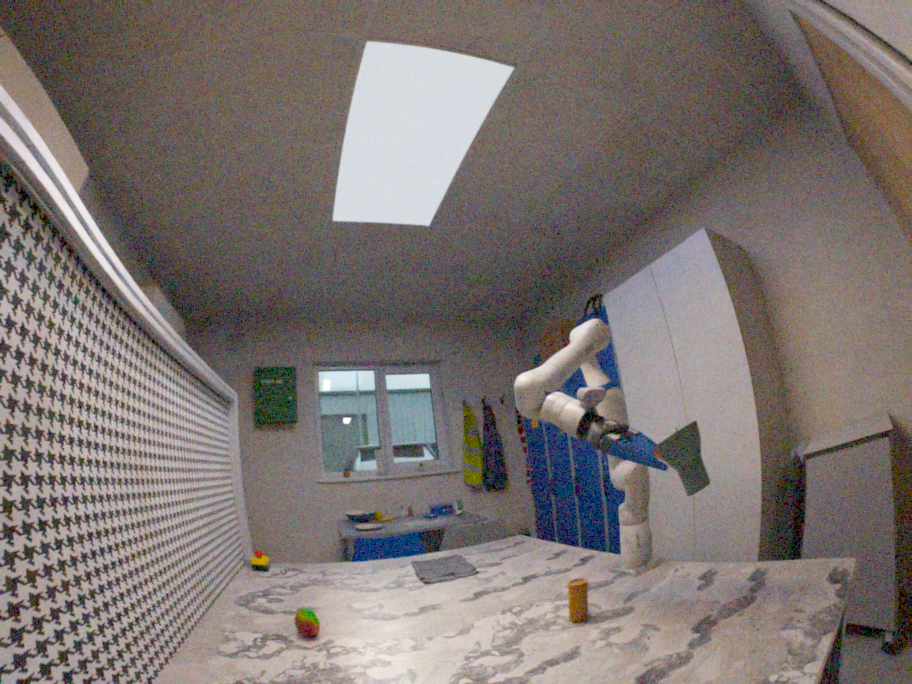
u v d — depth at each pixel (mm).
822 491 697
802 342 1155
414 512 3023
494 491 3313
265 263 2243
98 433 351
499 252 2572
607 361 2094
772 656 196
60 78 395
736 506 1103
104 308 394
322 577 1117
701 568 651
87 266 317
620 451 604
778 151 1078
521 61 1073
